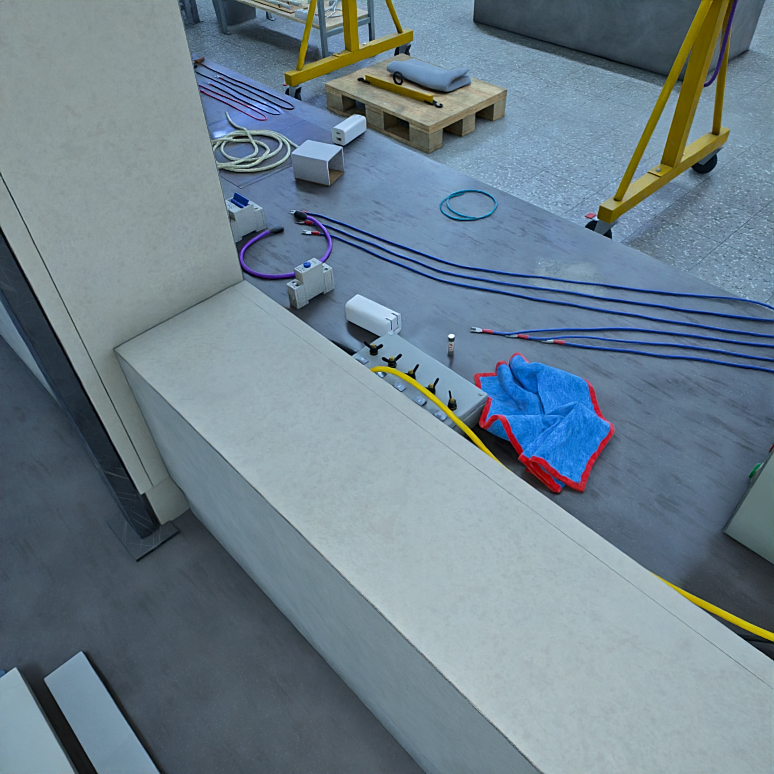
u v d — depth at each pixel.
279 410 0.594
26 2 0.466
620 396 0.992
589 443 0.900
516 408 0.963
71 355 0.633
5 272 0.550
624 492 0.873
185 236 0.655
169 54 0.554
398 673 0.505
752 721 0.402
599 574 0.473
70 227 0.569
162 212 0.624
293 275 1.225
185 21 4.766
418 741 0.575
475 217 1.339
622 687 0.419
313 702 0.701
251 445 0.567
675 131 2.639
